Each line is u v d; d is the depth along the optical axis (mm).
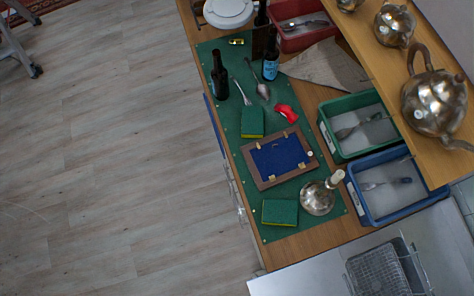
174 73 2091
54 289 1578
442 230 859
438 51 689
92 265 1634
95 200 1773
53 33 2285
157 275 1618
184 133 1923
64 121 1973
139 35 2231
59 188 1801
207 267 1633
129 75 2095
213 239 1688
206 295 1579
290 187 916
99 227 1714
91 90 2059
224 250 1666
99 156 1876
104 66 2132
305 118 998
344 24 716
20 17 2384
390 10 626
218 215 1736
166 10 2321
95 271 1622
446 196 853
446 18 667
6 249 1656
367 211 789
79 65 2145
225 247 1671
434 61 677
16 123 1980
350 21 720
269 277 827
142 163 1855
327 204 871
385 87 649
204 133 1921
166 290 1589
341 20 721
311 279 822
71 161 1866
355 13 731
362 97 945
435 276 811
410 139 603
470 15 593
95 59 2160
